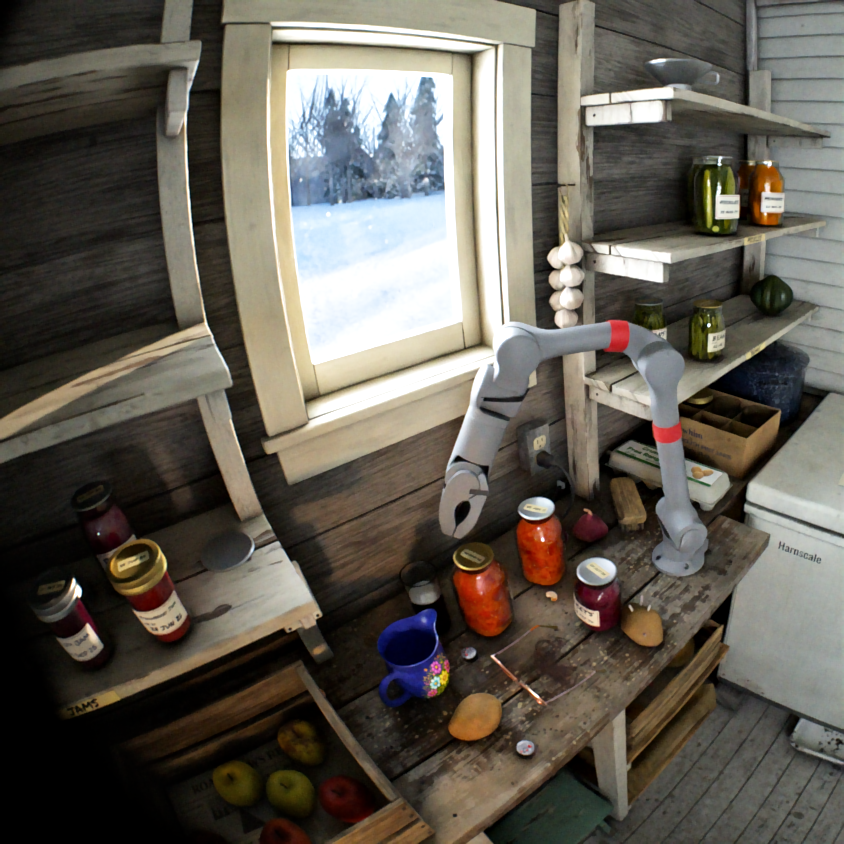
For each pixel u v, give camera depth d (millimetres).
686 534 878
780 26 1480
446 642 724
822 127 1498
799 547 1085
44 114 218
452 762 499
